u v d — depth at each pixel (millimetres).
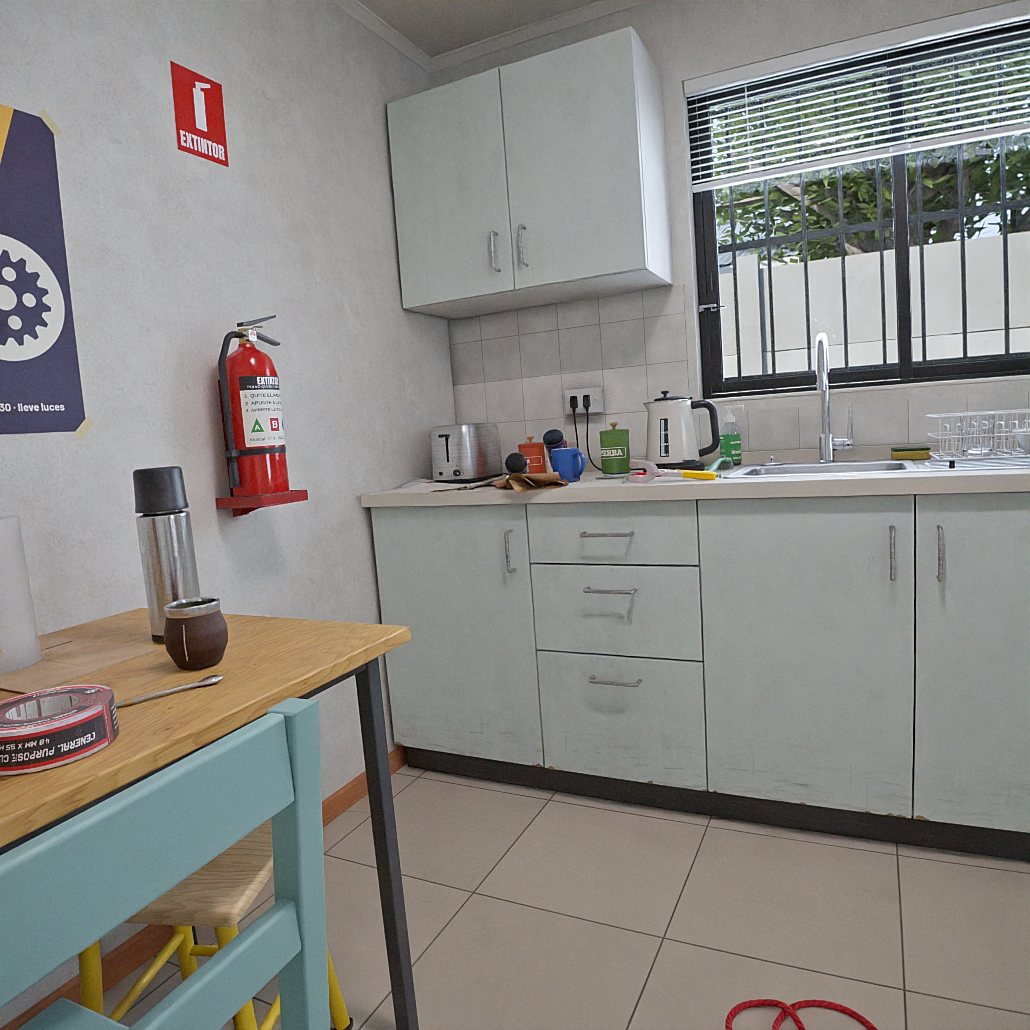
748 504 1689
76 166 1373
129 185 1480
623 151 1967
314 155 1998
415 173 2259
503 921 1540
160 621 1160
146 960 1470
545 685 1994
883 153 1968
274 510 1854
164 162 1557
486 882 1684
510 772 2156
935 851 1650
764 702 1735
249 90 1779
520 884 1667
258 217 1809
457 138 2179
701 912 1519
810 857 1677
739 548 1712
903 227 2027
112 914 391
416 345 2454
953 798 1575
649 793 1966
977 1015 1177
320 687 1047
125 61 1465
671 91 2190
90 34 1392
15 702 778
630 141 1955
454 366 2648
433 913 1583
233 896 965
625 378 2375
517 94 2076
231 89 1726
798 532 1648
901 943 1370
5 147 1249
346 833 1943
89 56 1392
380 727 1167
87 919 377
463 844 1853
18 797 648
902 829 1688
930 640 1555
